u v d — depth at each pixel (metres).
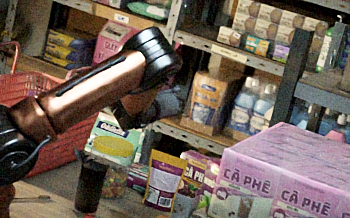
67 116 1.664
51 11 4.395
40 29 4.487
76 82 1.671
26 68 4.082
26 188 2.605
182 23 3.906
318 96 2.298
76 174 2.803
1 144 1.607
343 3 3.414
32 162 1.671
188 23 3.941
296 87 2.321
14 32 4.439
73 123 1.701
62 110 1.658
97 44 4.124
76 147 2.873
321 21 3.582
